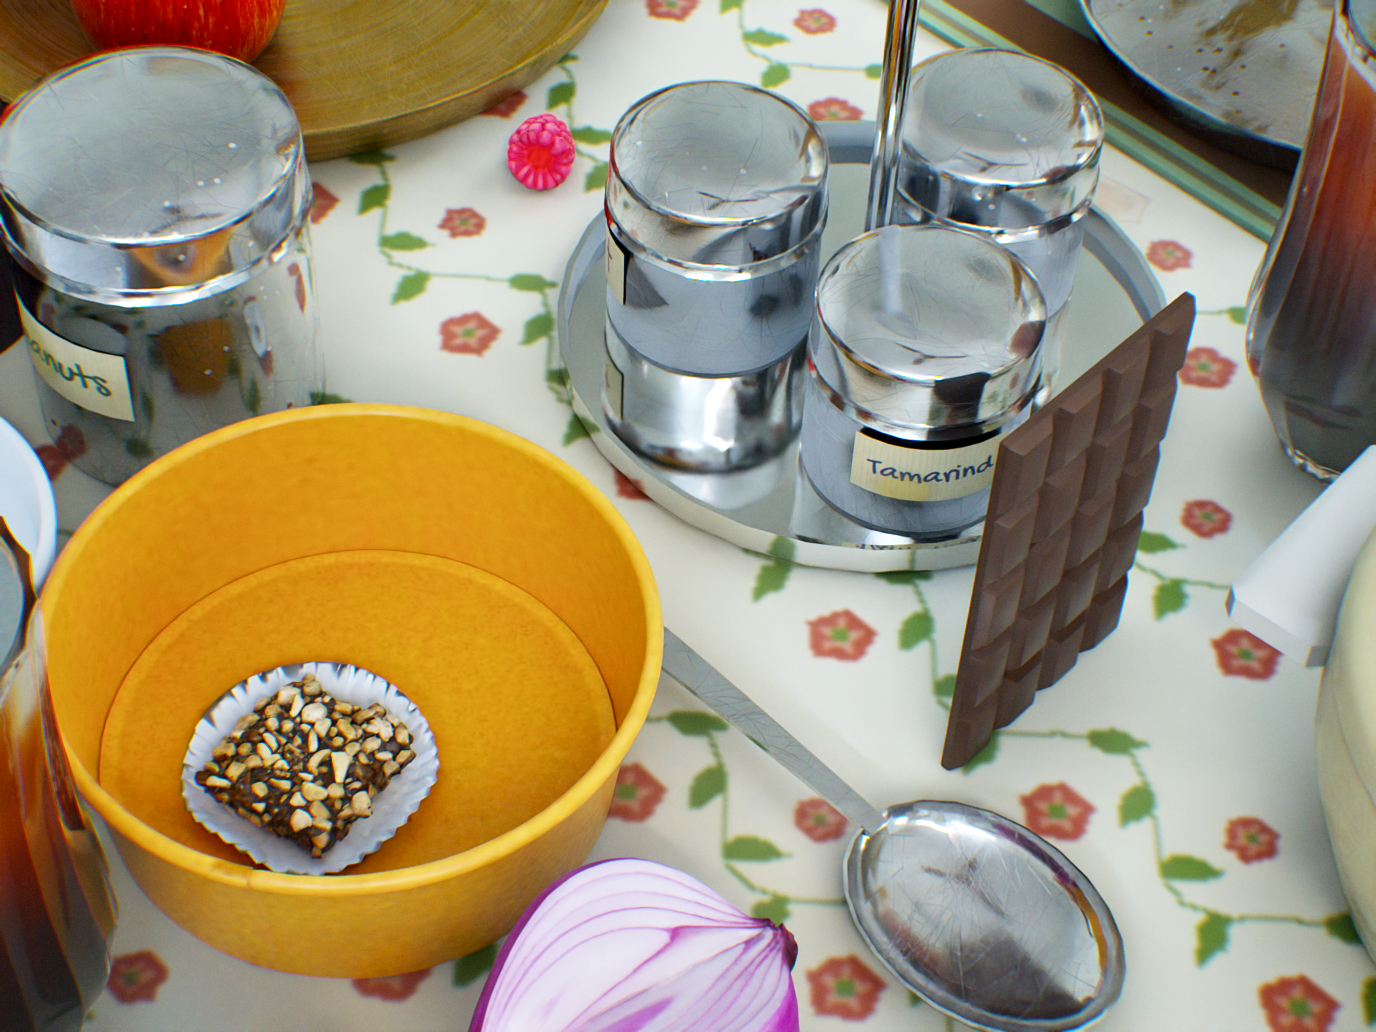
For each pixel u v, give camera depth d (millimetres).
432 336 763
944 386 670
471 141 822
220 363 685
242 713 654
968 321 677
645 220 716
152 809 638
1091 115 739
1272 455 743
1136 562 714
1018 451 576
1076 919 627
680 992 568
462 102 813
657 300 735
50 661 613
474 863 576
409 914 593
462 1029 608
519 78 826
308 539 692
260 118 674
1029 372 685
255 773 633
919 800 642
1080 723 676
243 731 642
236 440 662
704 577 705
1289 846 652
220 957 619
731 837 648
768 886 638
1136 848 650
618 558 646
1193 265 796
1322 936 635
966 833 642
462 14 862
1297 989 624
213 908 599
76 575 633
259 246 667
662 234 715
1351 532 637
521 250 789
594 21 857
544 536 673
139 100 675
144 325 668
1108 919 621
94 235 648
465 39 853
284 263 681
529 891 616
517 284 779
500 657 674
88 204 650
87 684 643
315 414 666
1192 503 730
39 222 651
